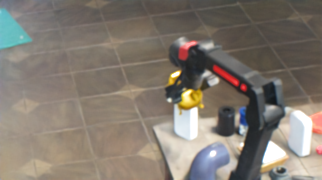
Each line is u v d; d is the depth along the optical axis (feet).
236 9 16.687
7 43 16.411
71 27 16.808
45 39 16.478
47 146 13.238
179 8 17.012
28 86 14.950
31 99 14.547
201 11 16.781
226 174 8.092
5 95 14.764
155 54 15.452
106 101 14.213
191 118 8.472
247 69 6.810
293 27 15.764
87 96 14.427
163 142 8.675
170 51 7.476
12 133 13.678
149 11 17.047
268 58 14.863
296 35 15.481
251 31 15.814
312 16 16.066
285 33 15.596
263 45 15.295
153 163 12.535
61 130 13.601
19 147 13.302
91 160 12.793
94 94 14.458
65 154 12.993
